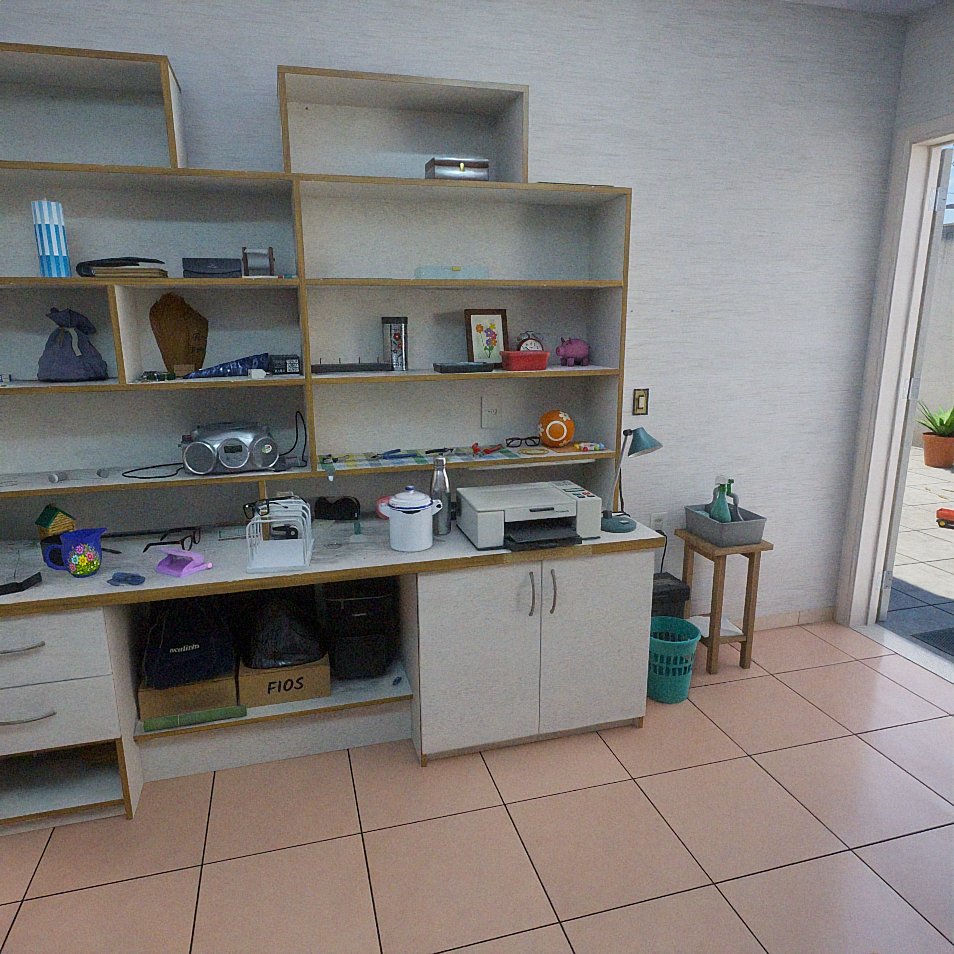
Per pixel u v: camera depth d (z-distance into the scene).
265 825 2.005
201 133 2.173
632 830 1.973
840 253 2.885
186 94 2.139
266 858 1.883
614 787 2.154
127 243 2.178
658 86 2.524
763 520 2.705
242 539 2.271
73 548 1.910
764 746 2.352
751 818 2.016
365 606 2.375
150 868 1.852
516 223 2.489
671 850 1.899
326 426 2.471
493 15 2.322
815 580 3.244
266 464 2.220
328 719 2.315
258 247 2.281
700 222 2.687
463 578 2.125
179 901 1.747
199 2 2.094
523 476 2.719
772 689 2.708
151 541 2.261
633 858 1.872
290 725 2.283
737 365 2.874
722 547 2.699
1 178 1.955
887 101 2.785
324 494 2.524
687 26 2.504
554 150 2.476
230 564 2.044
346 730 2.342
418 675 2.187
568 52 2.413
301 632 2.286
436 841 1.939
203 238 2.232
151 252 2.202
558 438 2.522
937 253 2.890
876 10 2.664
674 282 2.715
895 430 3.031
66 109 2.058
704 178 2.651
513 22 2.344
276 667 2.250
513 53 2.366
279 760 2.300
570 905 1.724
